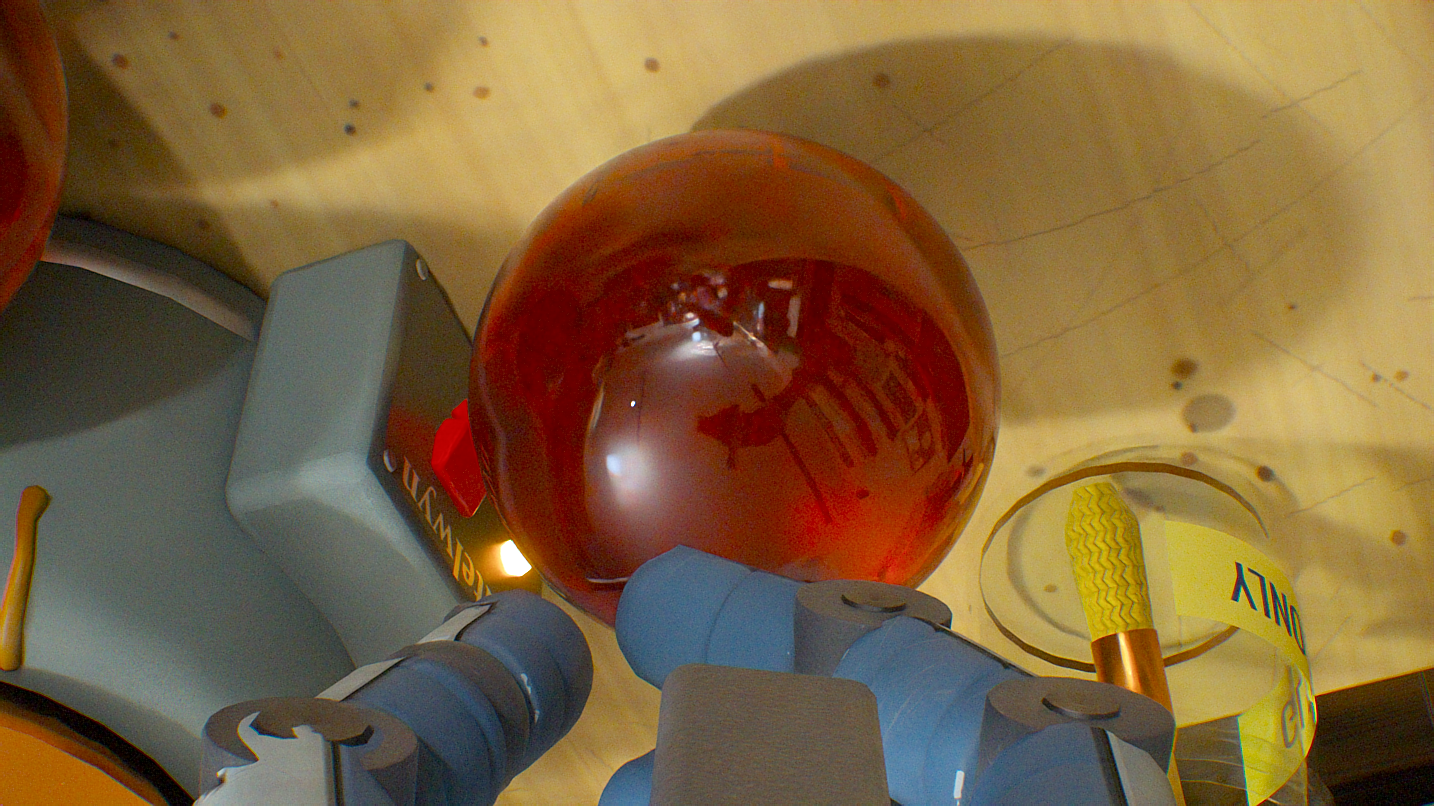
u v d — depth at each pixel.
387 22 0.464
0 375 0.457
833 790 0.159
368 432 0.457
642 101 0.475
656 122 0.478
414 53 0.469
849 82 0.471
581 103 0.475
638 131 0.479
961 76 0.469
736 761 0.162
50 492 0.442
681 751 0.163
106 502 0.446
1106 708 0.247
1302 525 0.542
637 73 0.471
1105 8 0.458
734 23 0.463
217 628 0.447
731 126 0.478
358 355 0.472
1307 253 0.494
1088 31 0.461
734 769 0.161
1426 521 0.540
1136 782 0.230
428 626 0.477
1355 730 1.930
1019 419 0.524
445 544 0.473
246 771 0.239
